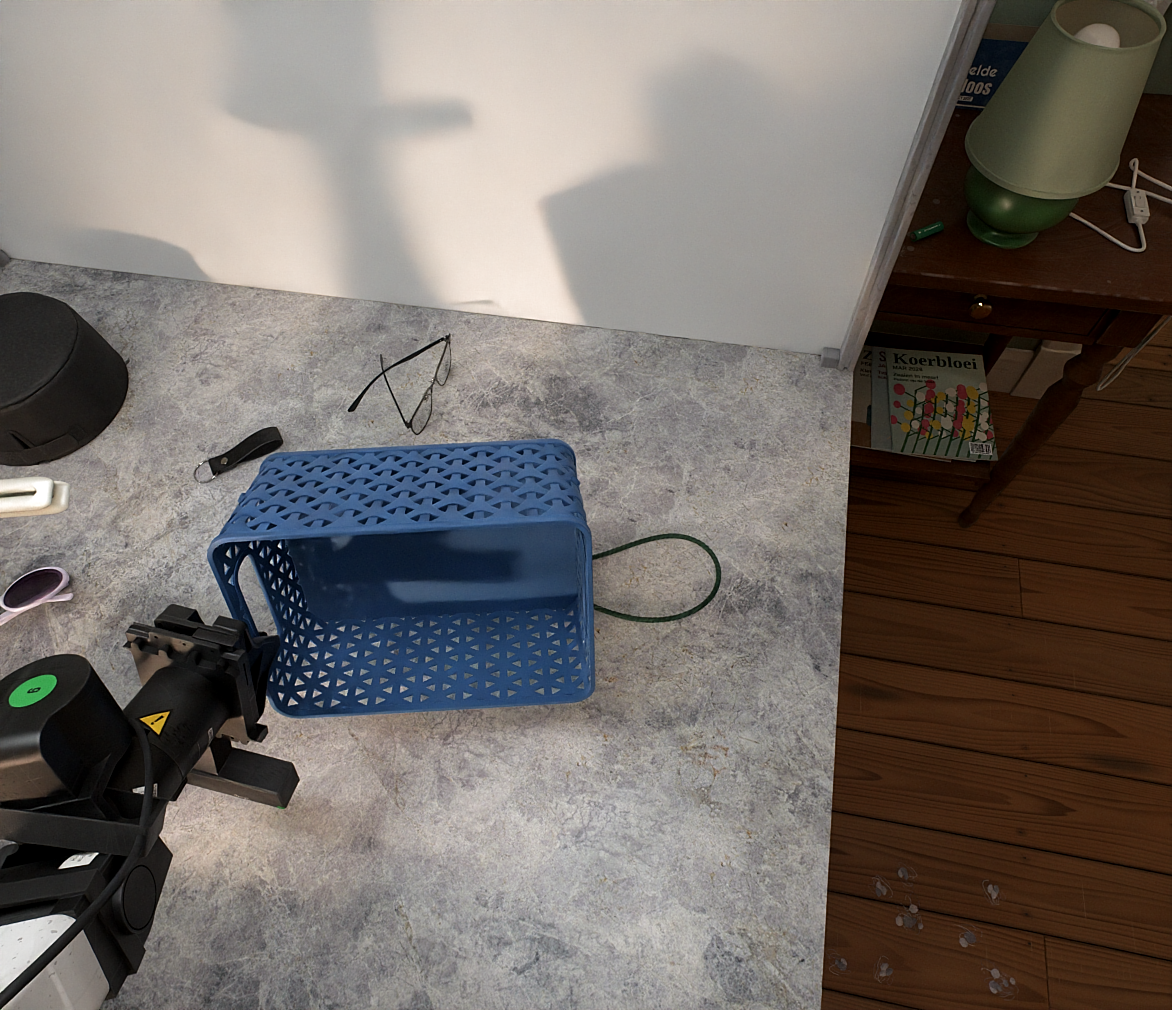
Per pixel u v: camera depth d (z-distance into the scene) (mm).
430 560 702
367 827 707
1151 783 1469
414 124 782
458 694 674
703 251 851
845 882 1409
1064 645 1607
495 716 753
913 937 1361
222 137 842
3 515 543
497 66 711
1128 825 1435
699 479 874
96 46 774
